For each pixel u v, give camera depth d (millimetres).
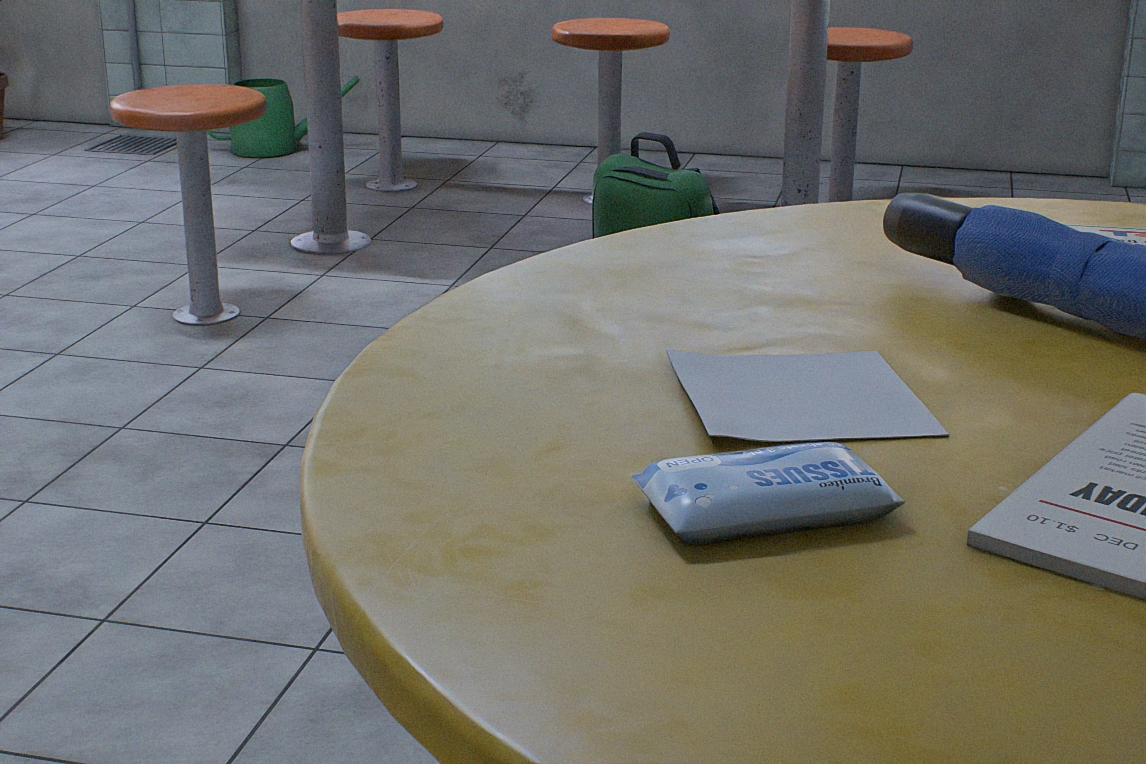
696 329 927
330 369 2977
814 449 712
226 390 2874
